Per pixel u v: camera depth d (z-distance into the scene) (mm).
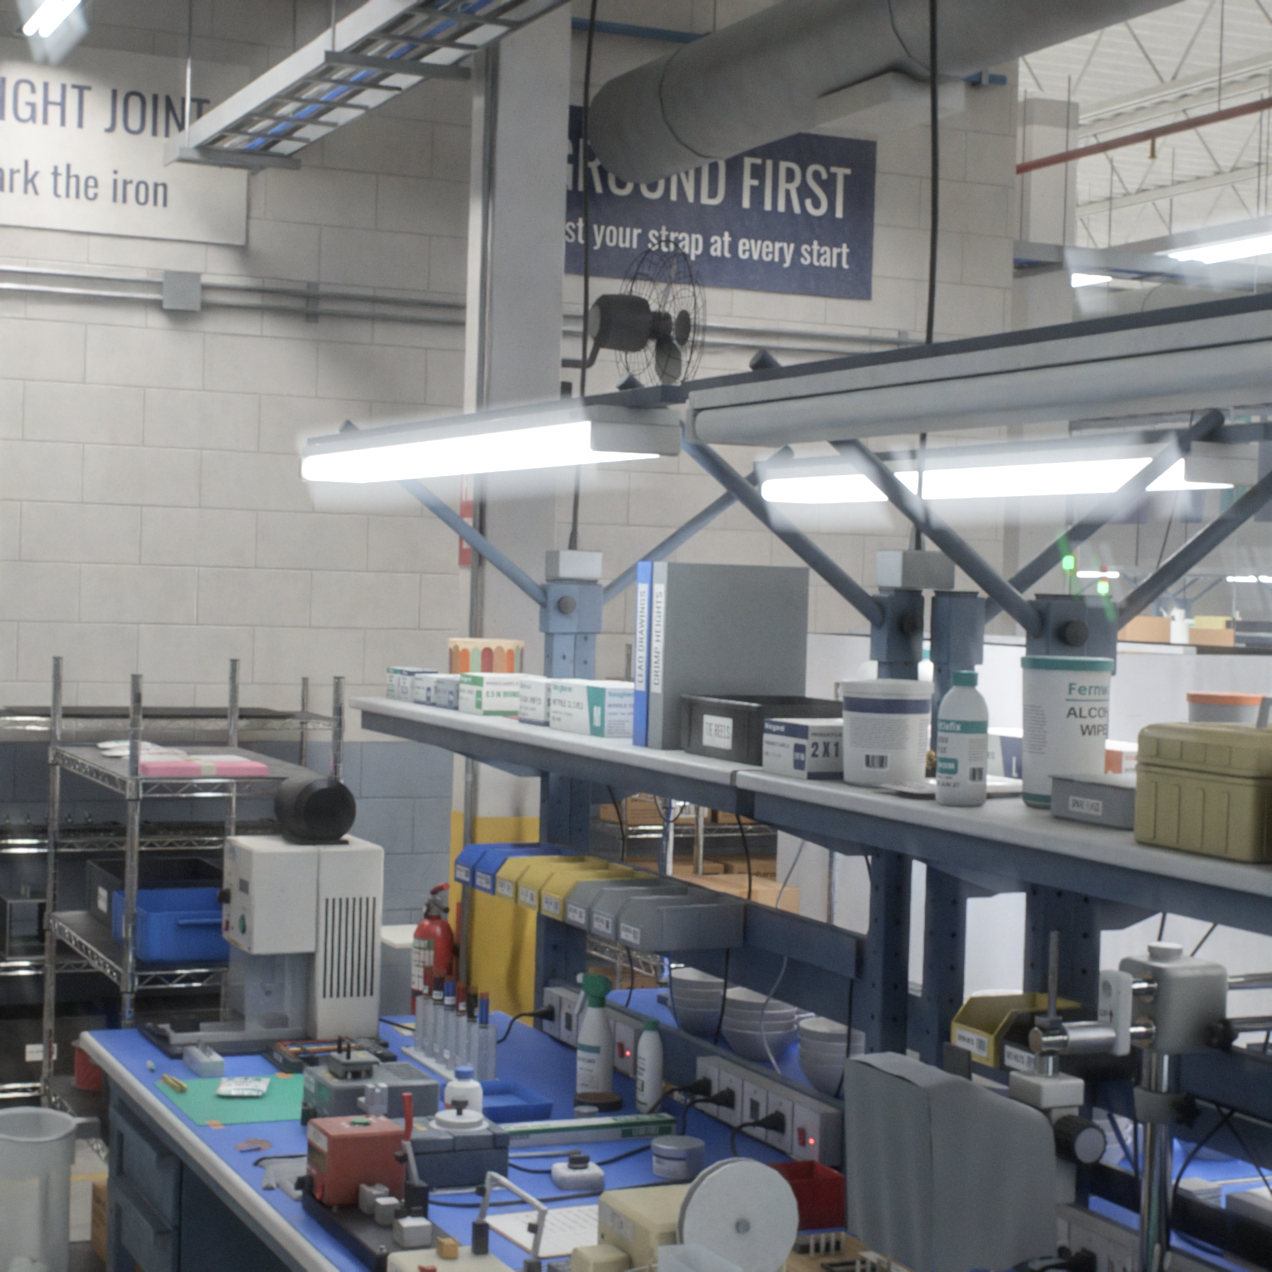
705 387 3196
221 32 8193
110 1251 4785
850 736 3148
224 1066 4429
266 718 7848
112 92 8035
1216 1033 2764
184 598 8203
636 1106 4248
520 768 4958
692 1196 2760
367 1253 3228
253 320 8271
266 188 8275
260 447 8296
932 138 3695
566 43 6196
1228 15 11164
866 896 5724
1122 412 2412
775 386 2909
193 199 8159
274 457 8318
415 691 4837
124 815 8142
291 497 8347
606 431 3424
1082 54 12029
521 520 6187
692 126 7757
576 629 4971
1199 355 2146
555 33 6183
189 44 7545
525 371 6178
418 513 8541
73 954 7720
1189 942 4984
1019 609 3266
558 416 3552
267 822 7983
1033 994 3260
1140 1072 3052
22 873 8007
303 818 4723
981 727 2896
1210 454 3822
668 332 6417
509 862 4657
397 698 4958
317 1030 4711
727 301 9018
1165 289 13637
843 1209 3514
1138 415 17142
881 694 3117
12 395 7944
